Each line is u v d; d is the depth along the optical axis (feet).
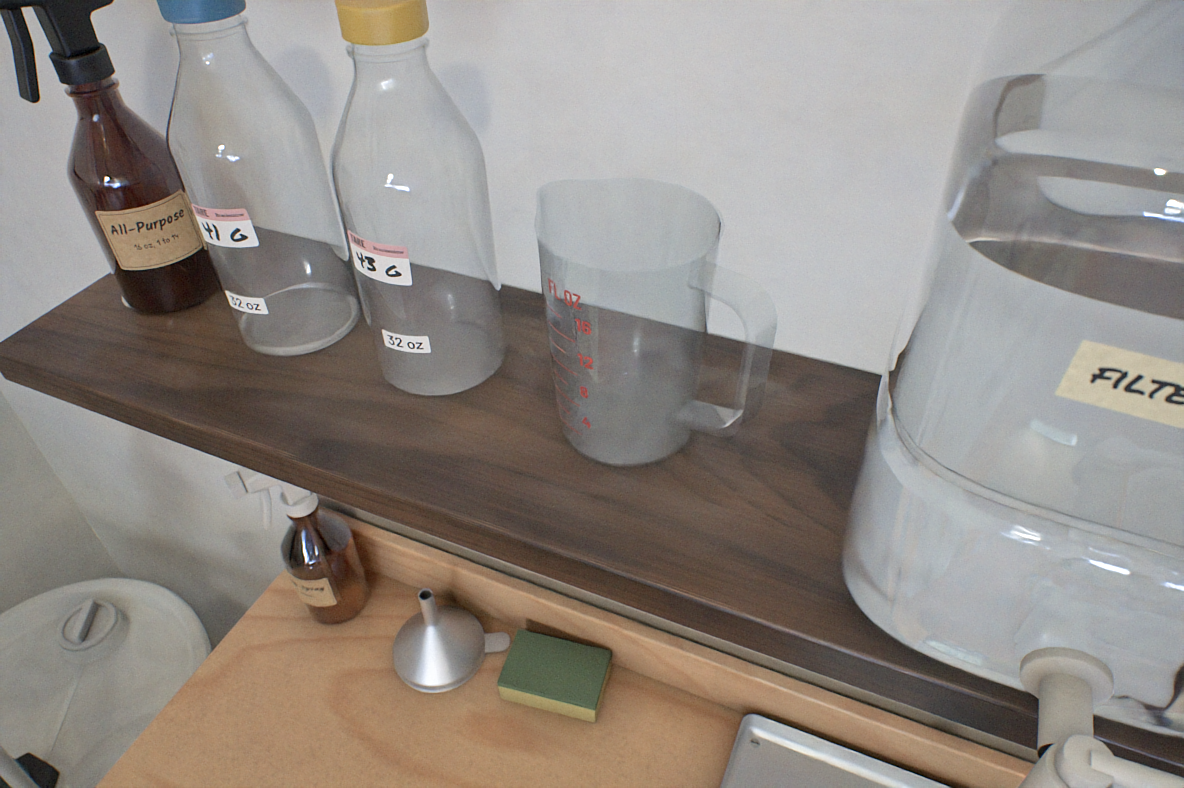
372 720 2.591
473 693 2.657
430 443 1.560
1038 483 0.903
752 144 1.503
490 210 1.511
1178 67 1.161
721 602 1.278
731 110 1.479
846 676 1.248
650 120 1.556
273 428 1.599
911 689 1.203
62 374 1.740
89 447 3.686
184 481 3.483
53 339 1.836
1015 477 0.918
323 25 1.724
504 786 2.428
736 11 1.367
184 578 4.258
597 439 1.560
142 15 1.915
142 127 1.713
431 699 2.643
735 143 1.515
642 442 1.552
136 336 1.839
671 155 1.585
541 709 2.612
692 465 1.504
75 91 1.619
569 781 2.436
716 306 1.766
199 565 4.044
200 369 1.744
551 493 1.458
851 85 1.366
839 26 1.316
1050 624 1.025
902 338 1.025
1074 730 0.977
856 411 1.608
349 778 2.452
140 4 1.896
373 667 2.734
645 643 2.559
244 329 1.731
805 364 1.721
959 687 1.163
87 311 1.919
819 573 1.316
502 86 1.641
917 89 1.327
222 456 1.647
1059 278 0.763
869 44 1.314
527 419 1.606
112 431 3.470
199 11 1.348
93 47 1.593
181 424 1.634
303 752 2.514
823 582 1.303
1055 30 0.809
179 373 1.735
